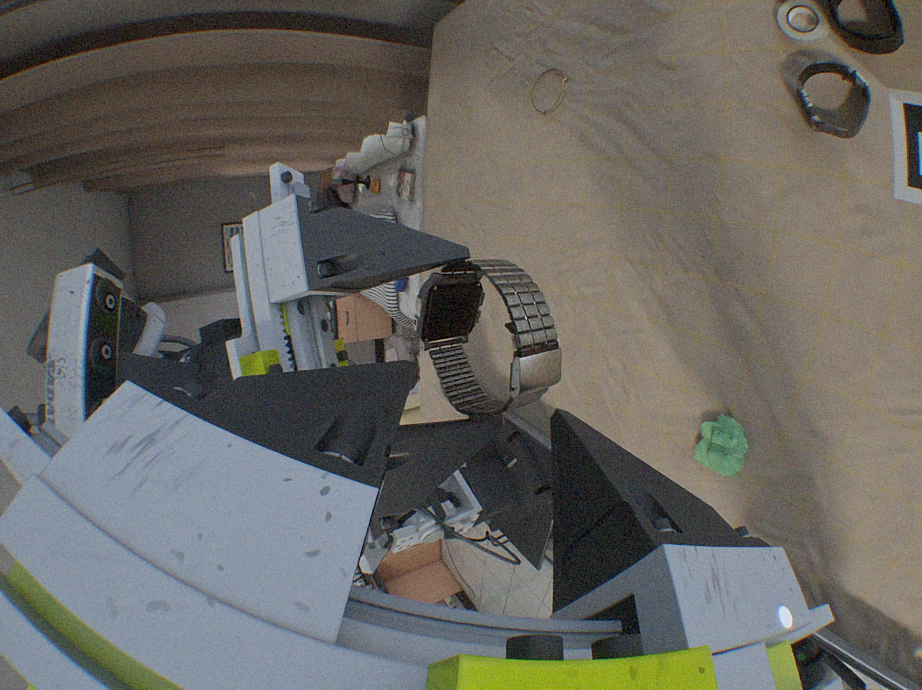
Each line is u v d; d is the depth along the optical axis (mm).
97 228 1492
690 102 253
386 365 95
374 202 2040
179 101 574
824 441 201
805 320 212
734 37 190
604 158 355
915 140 94
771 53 170
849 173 153
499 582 2252
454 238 656
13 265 659
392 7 590
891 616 108
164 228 2283
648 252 336
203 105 711
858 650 124
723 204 257
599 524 69
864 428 169
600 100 338
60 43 247
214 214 2513
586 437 94
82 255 1313
